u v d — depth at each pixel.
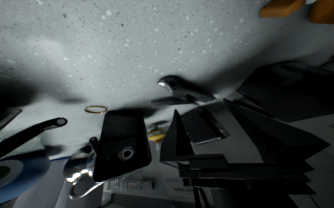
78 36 0.062
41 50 0.064
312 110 0.118
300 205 0.185
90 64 0.081
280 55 0.142
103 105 0.141
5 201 0.194
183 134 0.122
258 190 0.055
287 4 0.063
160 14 0.063
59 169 0.397
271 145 0.076
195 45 0.090
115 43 0.071
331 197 0.168
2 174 0.163
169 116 0.280
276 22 0.090
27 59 0.066
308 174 0.190
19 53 0.062
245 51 0.115
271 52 0.130
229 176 0.058
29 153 0.236
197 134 0.234
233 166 0.066
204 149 0.341
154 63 0.097
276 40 0.112
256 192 0.060
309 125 0.209
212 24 0.077
